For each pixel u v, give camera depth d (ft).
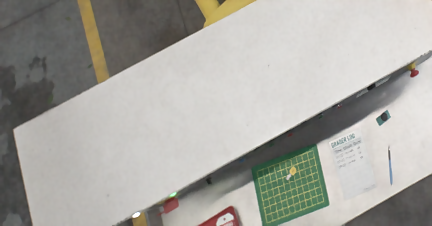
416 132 6.299
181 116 3.867
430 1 4.011
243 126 3.841
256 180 6.211
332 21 3.995
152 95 3.906
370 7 4.012
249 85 3.905
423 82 6.426
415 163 6.222
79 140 3.847
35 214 3.742
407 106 6.368
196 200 6.189
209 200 6.186
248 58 3.949
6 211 9.069
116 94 3.914
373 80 3.891
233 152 3.803
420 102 6.375
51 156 3.827
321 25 3.991
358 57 3.931
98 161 3.811
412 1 4.014
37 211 3.746
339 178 6.180
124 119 3.872
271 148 6.298
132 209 3.734
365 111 6.367
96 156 3.819
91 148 3.832
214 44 3.978
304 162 6.243
